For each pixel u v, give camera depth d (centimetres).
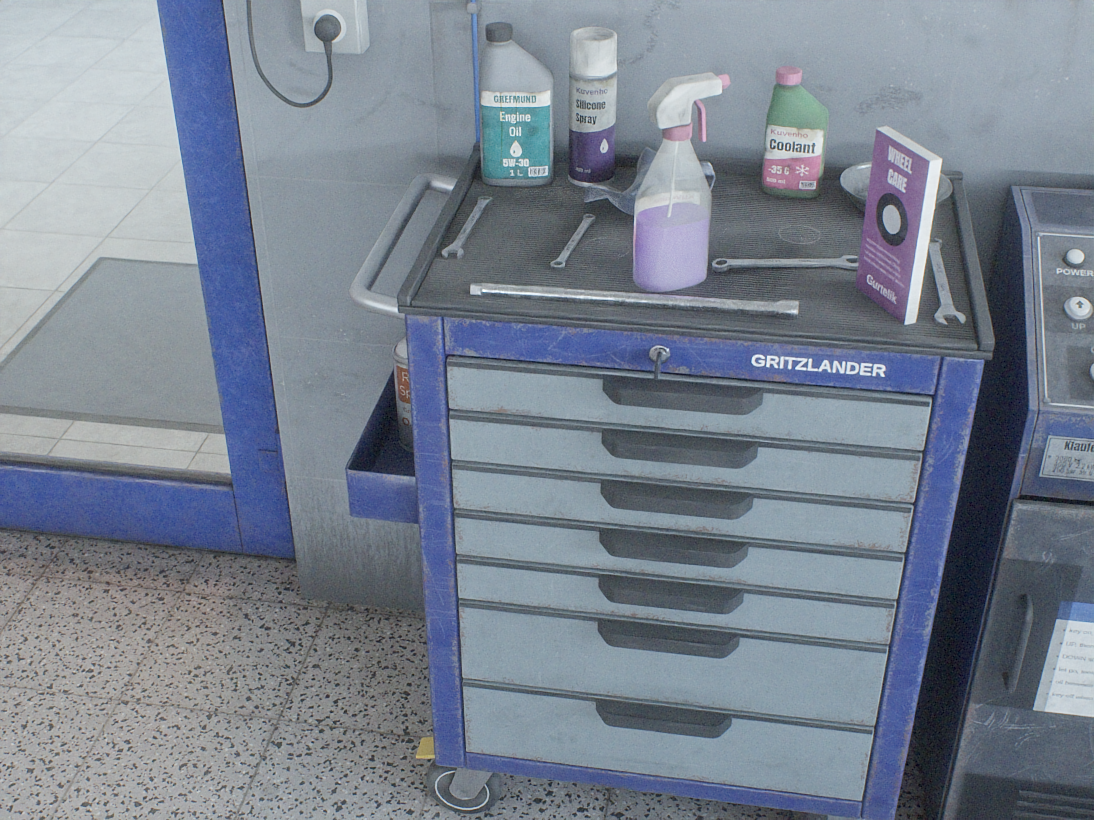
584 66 191.0
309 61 214.3
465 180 199.8
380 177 223.1
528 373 175.3
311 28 206.3
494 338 173.7
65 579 281.7
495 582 195.1
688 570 188.1
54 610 273.9
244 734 246.3
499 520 188.6
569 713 206.6
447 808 230.5
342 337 241.0
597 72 191.2
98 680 257.8
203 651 264.0
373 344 240.7
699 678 198.4
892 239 165.6
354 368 244.1
